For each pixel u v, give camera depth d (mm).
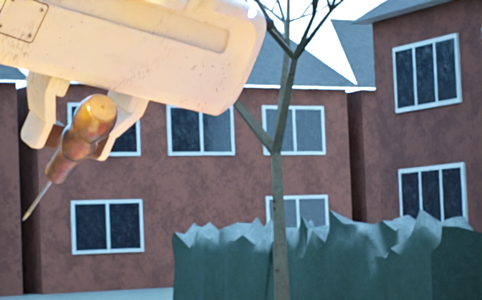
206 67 832
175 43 808
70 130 794
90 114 772
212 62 834
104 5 764
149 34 792
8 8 721
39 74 778
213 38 829
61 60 759
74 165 819
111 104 780
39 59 749
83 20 757
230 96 855
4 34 727
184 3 785
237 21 822
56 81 774
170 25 802
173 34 807
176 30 807
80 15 754
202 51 824
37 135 789
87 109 773
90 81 780
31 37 739
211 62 833
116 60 784
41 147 792
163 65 809
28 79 784
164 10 794
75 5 752
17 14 727
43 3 734
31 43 741
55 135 794
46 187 854
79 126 779
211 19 814
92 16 761
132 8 778
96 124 774
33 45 742
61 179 833
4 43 730
